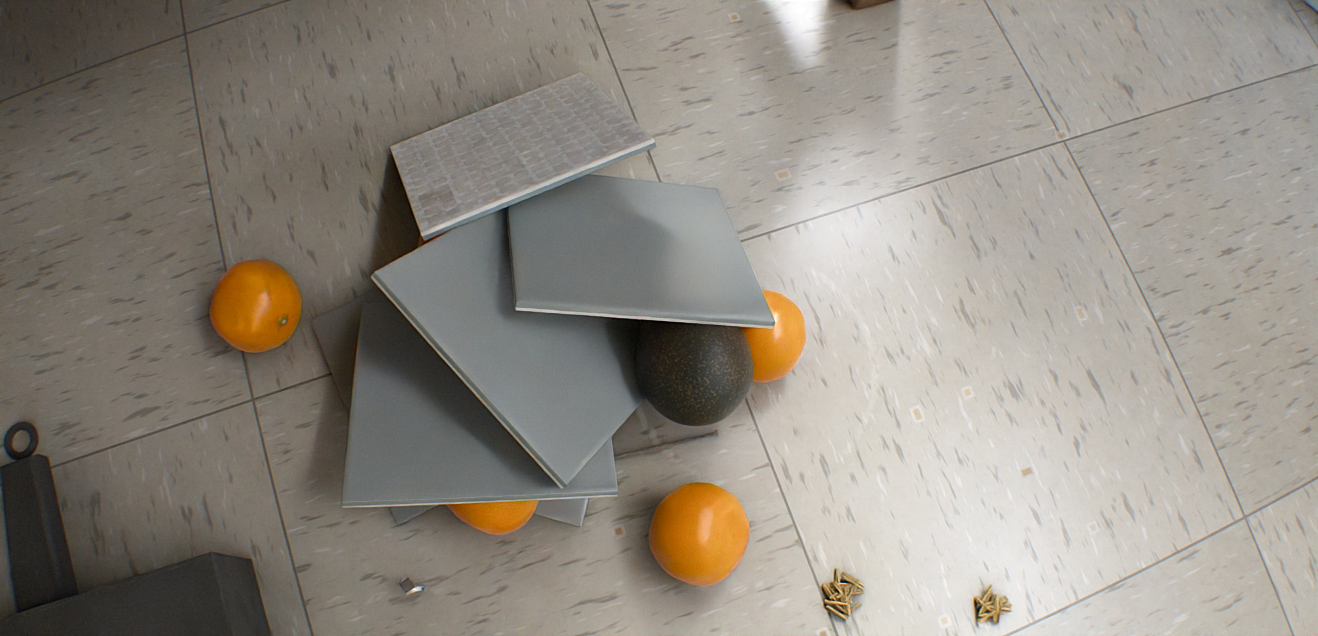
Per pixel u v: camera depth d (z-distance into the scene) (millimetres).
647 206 597
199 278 606
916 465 591
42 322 590
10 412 569
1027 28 705
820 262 632
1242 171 677
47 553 501
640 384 536
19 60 654
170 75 654
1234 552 582
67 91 647
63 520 550
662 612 555
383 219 626
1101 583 572
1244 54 714
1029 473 593
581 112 605
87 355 585
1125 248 649
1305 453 607
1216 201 666
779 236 636
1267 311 640
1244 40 719
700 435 586
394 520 564
